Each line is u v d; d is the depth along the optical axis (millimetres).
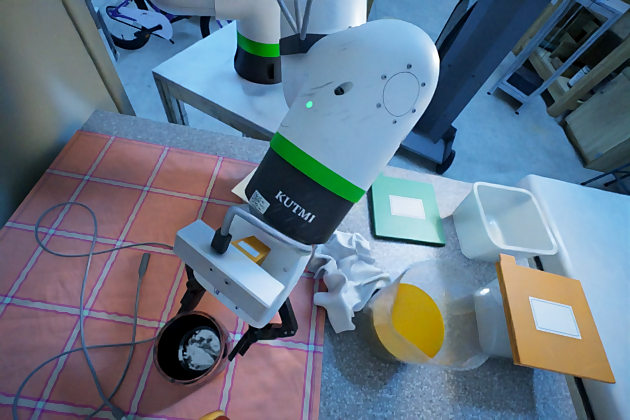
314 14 273
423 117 1832
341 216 245
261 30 559
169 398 324
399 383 374
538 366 326
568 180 2109
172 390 329
